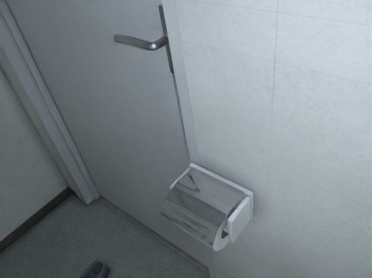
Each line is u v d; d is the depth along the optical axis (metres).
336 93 0.415
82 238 1.526
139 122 0.959
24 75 1.184
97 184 1.621
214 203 0.641
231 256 0.924
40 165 1.533
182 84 0.601
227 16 0.450
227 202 0.639
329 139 0.465
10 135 1.366
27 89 1.212
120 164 1.258
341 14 0.354
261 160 0.588
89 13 0.789
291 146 0.520
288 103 0.473
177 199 0.671
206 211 0.636
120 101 0.956
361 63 0.372
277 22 0.408
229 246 0.892
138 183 1.258
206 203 0.646
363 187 0.477
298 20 0.389
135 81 0.840
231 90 0.531
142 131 0.981
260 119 0.528
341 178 0.493
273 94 0.480
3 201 1.445
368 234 0.528
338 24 0.362
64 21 0.886
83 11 0.800
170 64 0.703
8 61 1.136
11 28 1.082
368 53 0.360
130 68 0.819
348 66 0.384
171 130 0.872
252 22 0.431
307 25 0.386
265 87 0.482
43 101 1.280
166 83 0.761
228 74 0.514
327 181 0.516
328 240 0.603
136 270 1.371
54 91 1.241
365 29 0.348
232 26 0.455
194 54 0.535
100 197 1.704
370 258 0.559
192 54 0.538
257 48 0.450
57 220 1.626
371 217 0.502
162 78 0.760
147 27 0.686
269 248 0.760
